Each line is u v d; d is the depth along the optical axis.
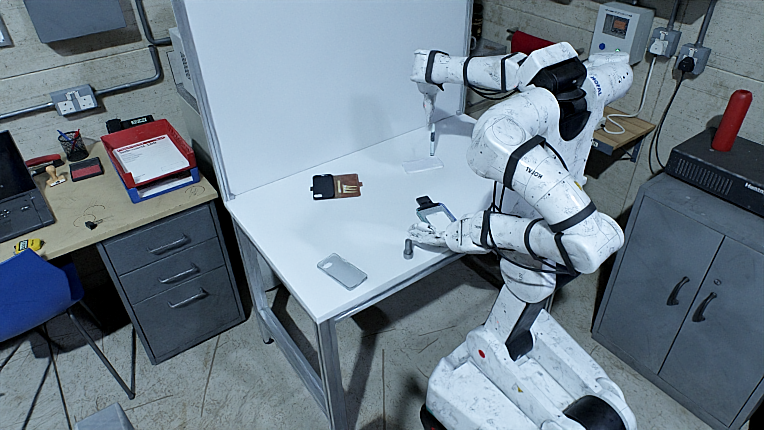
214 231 2.017
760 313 1.594
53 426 1.982
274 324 2.084
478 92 1.542
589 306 2.401
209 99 1.635
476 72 1.487
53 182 1.965
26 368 2.200
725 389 1.795
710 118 1.941
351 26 1.805
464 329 2.311
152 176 1.874
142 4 2.098
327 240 1.652
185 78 2.169
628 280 1.964
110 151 2.036
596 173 2.458
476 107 2.746
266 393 2.075
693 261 1.714
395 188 1.877
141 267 1.907
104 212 1.829
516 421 1.546
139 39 2.154
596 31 2.066
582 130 1.191
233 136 1.747
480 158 1.035
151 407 2.037
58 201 1.890
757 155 1.706
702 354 1.818
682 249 1.731
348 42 1.829
